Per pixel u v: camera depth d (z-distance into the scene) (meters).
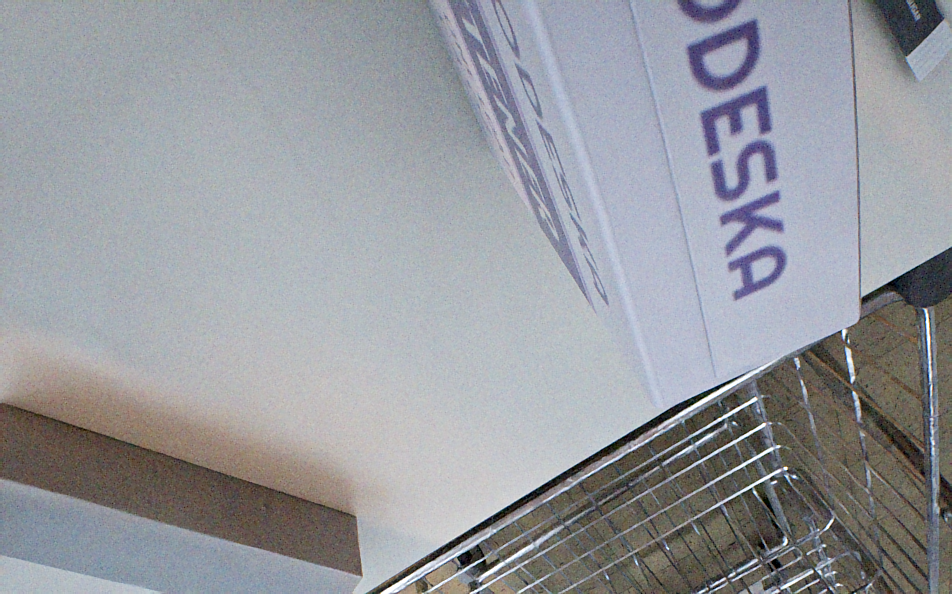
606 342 0.175
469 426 0.184
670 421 0.396
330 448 0.177
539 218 0.099
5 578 0.176
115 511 0.143
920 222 0.168
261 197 0.125
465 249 0.146
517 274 0.154
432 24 0.109
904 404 1.494
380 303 0.150
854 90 0.051
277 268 0.137
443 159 0.129
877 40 0.128
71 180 0.111
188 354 0.145
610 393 0.189
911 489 1.768
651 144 0.051
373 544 0.209
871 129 0.145
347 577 0.181
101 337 0.136
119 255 0.124
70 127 0.104
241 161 0.118
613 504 1.499
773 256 0.061
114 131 0.107
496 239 0.146
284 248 0.134
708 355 0.069
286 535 0.174
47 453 0.139
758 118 0.050
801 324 0.068
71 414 0.147
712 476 1.514
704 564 1.774
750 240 0.059
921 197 0.162
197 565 0.163
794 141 0.052
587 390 0.186
